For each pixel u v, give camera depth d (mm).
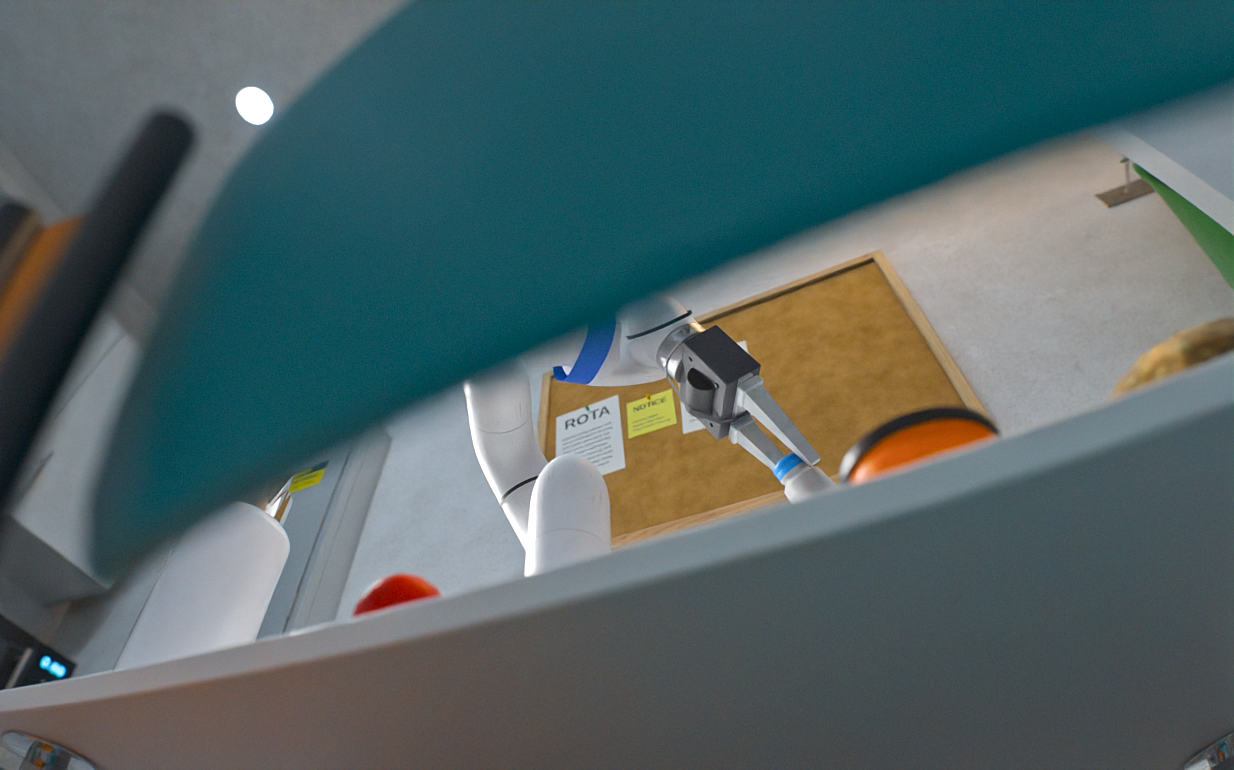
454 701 386
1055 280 1126
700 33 118
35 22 1878
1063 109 73
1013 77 80
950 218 1377
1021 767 467
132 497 138
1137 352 948
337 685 379
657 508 1150
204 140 2135
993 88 80
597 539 605
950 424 358
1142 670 372
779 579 302
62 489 1682
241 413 125
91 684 438
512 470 828
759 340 1349
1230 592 321
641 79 118
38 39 1912
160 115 204
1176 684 391
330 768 468
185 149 206
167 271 2451
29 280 255
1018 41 83
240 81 2017
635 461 1256
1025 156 77
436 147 143
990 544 286
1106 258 1104
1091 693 388
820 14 105
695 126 102
